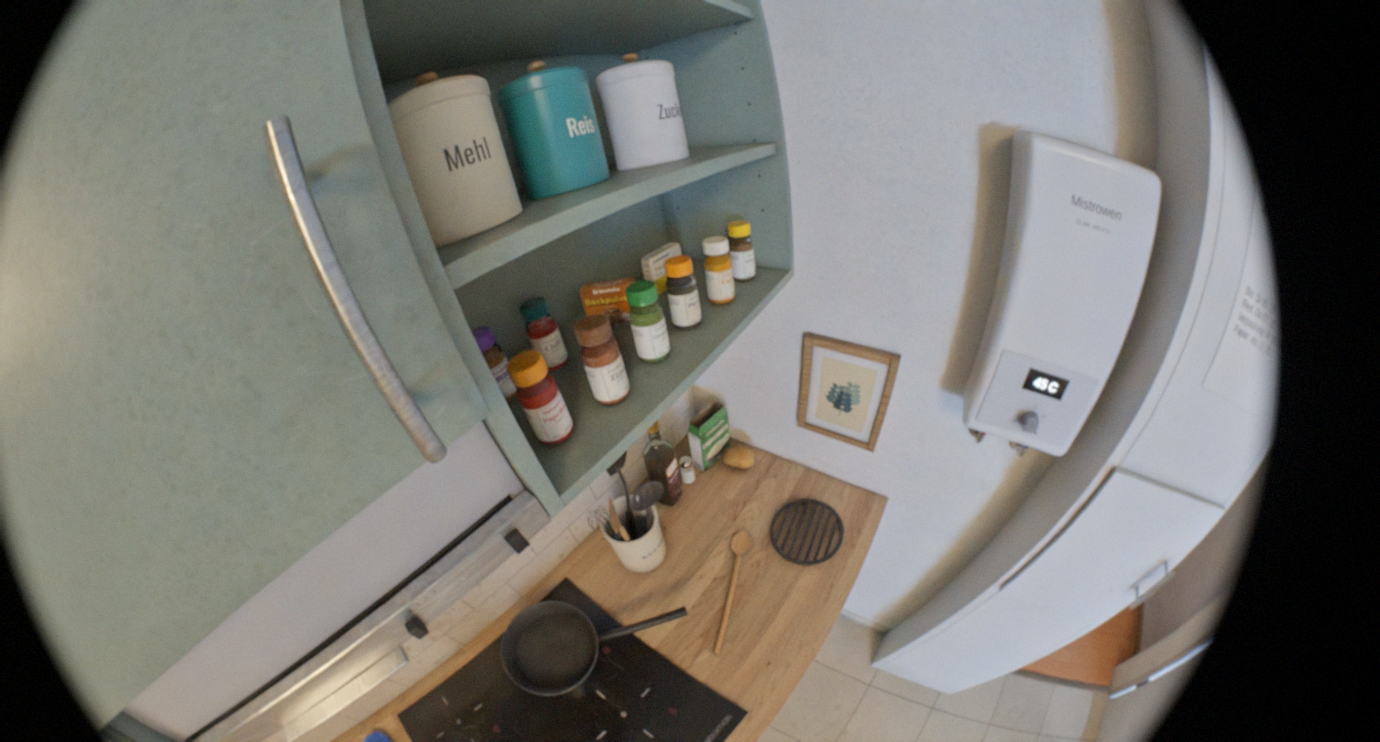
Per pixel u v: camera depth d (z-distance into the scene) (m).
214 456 0.103
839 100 0.426
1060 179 0.195
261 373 0.121
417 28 0.222
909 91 0.343
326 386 0.149
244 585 0.110
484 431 0.283
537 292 0.593
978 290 0.413
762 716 0.428
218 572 0.097
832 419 0.750
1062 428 0.292
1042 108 0.203
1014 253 0.292
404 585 0.258
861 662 0.941
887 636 0.951
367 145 0.135
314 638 0.178
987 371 0.381
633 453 0.930
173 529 0.077
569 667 0.581
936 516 0.648
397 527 0.237
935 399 0.553
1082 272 0.214
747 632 0.587
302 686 0.145
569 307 0.649
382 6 0.158
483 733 0.451
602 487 0.872
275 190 0.108
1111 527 0.181
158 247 0.068
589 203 0.296
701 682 0.520
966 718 0.502
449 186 0.269
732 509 0.854
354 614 0.209
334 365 0.151
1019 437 0.363
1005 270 0.326
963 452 0.542
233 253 0.100
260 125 0.092
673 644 0.602
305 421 0.142
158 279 0.071
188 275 0.084
